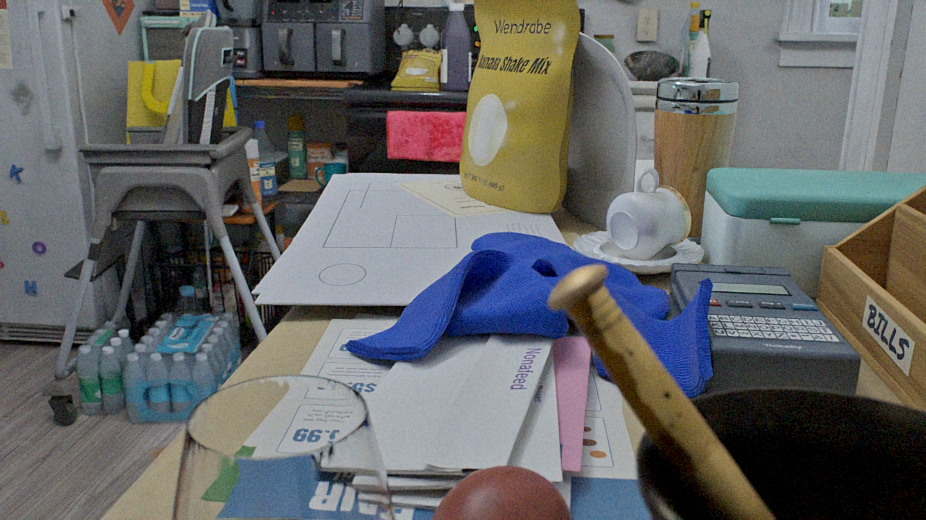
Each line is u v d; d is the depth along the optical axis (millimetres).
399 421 476
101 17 2728
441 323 564
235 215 2720
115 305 2897
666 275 792
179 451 467
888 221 681
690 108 824
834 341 536
